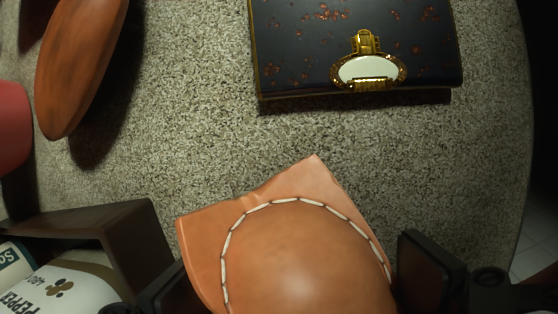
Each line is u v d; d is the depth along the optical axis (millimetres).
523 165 101
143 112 130
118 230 106
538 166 706
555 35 555
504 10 87
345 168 119
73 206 154
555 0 409
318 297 64
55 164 151
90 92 102
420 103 108
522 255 353
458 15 95
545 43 585
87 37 88
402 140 112
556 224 366
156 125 130
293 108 118
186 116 127
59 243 160
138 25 116
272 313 64
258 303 66
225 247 81
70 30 84
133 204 128
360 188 120
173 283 69
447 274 50
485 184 108
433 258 60
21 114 134
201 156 129
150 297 58
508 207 107
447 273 50
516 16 86
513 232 108
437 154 110
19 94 135
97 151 141
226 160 127
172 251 144
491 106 100
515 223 107
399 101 110
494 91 99
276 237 77
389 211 119
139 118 131
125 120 133
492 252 112
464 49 98
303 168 102
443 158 110
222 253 80
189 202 135
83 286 93
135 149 135
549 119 658
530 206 514
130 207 122
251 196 101
